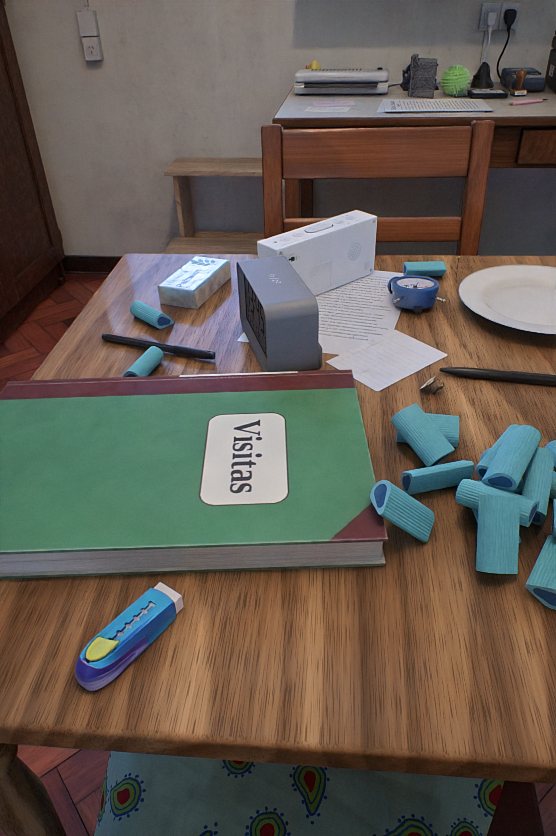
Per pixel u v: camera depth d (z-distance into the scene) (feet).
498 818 1.854
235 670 1.244
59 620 1.351
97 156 8.067
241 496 1.518
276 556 1.436
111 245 8.782
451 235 3.456
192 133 7.760
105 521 1.462
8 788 1.672
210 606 1.370
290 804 1.896
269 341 2.002
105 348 2.314
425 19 6.774
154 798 1.917
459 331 2.347
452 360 2.179
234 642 1.295
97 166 8.144
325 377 1.942
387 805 1.887
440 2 6.669
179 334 2.386
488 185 7.713
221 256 3.014
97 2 7.043
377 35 6.914
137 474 1.594
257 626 1.325
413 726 1.144
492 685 1.204
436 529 1.537
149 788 1.940
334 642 1.289
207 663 1.258
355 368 2.150
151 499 1.518
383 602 1.366
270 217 3.437
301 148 3.279
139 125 7.778
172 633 1.317
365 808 1.882
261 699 1.193
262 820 1.863
